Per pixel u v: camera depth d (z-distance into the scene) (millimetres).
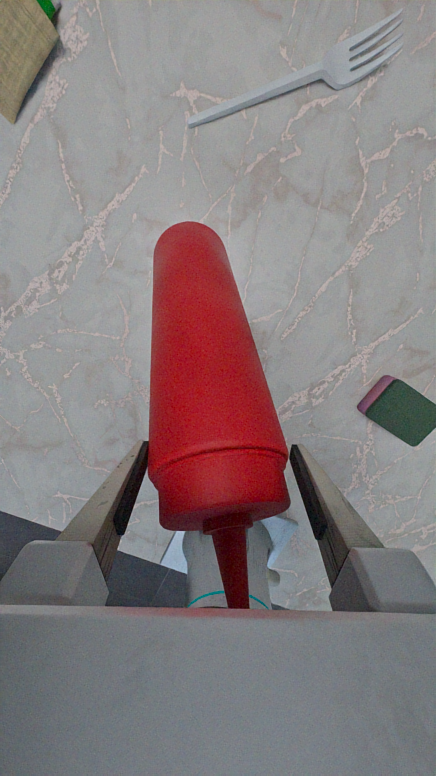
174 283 126
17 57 261
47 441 413
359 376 371
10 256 332
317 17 261
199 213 313
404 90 276
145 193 308
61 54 273
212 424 78
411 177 299
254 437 78
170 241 153
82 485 437
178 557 469
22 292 345
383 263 326
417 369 366
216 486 72
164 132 290
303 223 314
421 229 314
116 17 263
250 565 368
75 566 50
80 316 353
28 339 364
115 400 389
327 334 354
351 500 436
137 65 274
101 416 398
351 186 302
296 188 304
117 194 309
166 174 302
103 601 61
